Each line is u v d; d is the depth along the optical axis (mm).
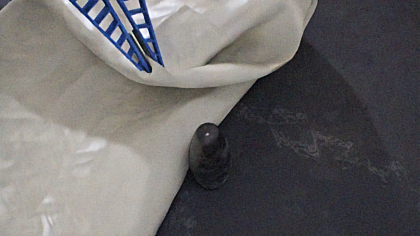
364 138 549
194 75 478
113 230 495
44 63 579
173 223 526
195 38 491
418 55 577
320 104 562
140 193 502
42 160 545
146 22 474
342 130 552
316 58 578
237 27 491
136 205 500
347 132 551
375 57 577
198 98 526
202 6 502
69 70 578
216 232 522
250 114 560
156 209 505
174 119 519
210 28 490
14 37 567
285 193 533
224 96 530
